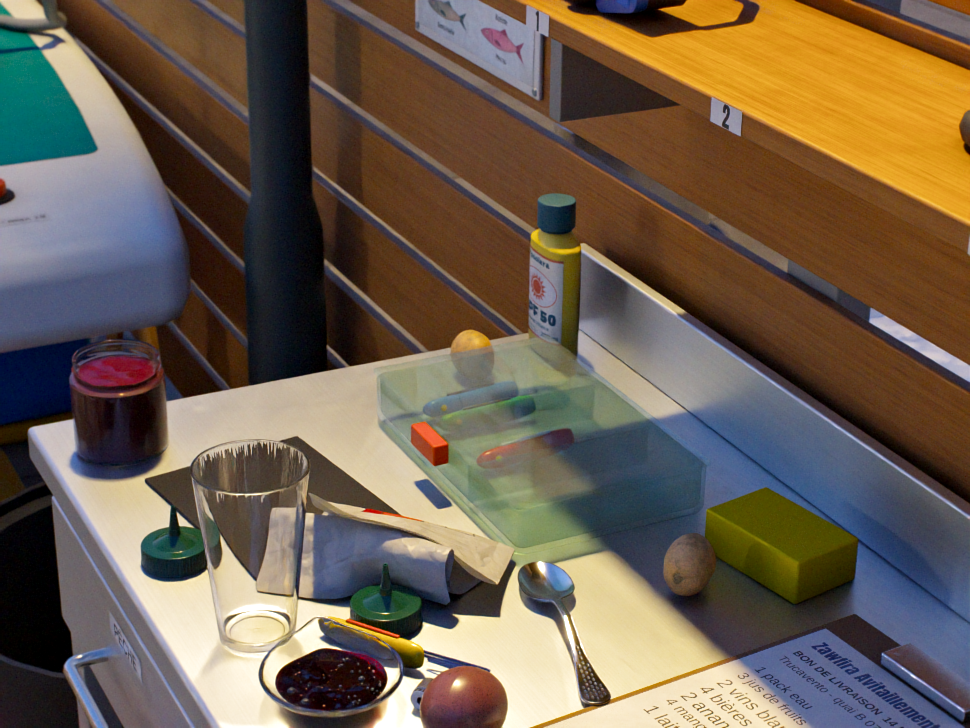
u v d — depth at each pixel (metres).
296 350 2.732
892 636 1.538
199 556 1.611
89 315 2.676
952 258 1.550
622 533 1.682
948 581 1.571
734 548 1.623
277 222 2.658
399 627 1.524
